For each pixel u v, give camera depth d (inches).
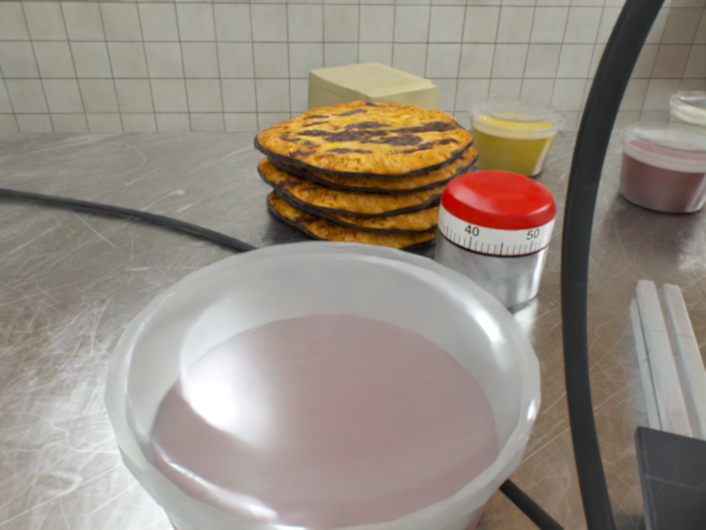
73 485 8.49
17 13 93.37
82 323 11.79
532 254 11.88
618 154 20.82
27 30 94.80
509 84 105.57
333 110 16.77
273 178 15.17
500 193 11.78
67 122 103.09
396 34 99.51
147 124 104.36
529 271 12.09
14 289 12.79
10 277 13.20
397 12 97.67
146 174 18.44
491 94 106.29
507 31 100.65
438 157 13.37
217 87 101.88
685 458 7.83
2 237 14.78
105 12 94.28
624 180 17.28
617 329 11.96
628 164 16.88
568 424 9.70
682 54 105.10
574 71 105.22
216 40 97.84
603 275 13.76
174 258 14.05
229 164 19.30
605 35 102.28
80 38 96.04
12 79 98.58
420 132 14.87
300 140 14.47
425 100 73.56
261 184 17.94
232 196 17.15
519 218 11.36
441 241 12.57
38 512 8.10
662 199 16.46
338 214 14.37
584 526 8.08
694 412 9.07
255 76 101.39
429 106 74.34
